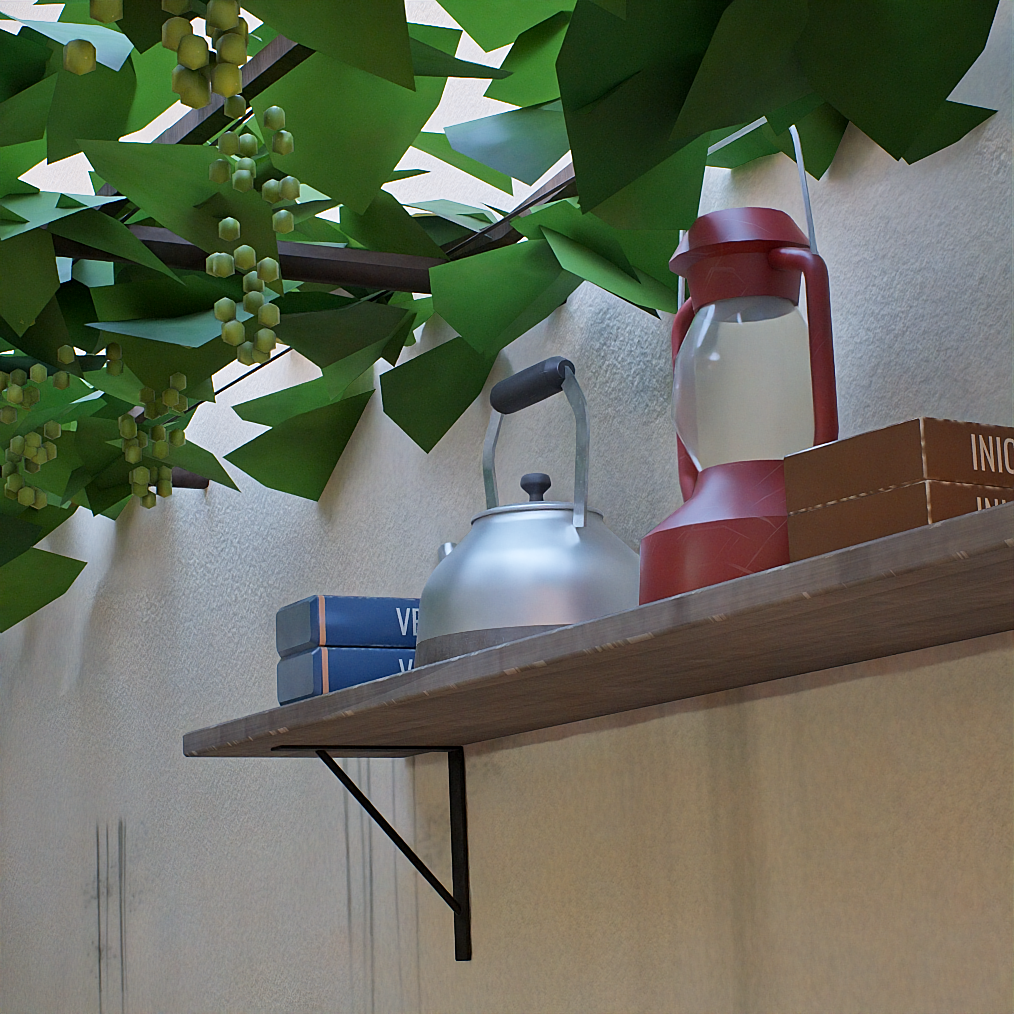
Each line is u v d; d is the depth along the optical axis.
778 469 1.420
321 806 2.209
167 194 1.496
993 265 1.408
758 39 1.275
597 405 1.804
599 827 1.770
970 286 1.425
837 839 1.513
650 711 1.716
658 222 1.465
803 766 1.549
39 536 2.749
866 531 1.224
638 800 1.724
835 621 1.303
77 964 2.792
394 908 2.065
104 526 2.787
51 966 2.876
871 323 1.509
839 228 1.544
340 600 1.778
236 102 1.285
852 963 1.493
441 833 1.994
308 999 2.213
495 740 1.919
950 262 1.443
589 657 1.416
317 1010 2.194
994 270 1.407
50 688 2.934
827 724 1.529
